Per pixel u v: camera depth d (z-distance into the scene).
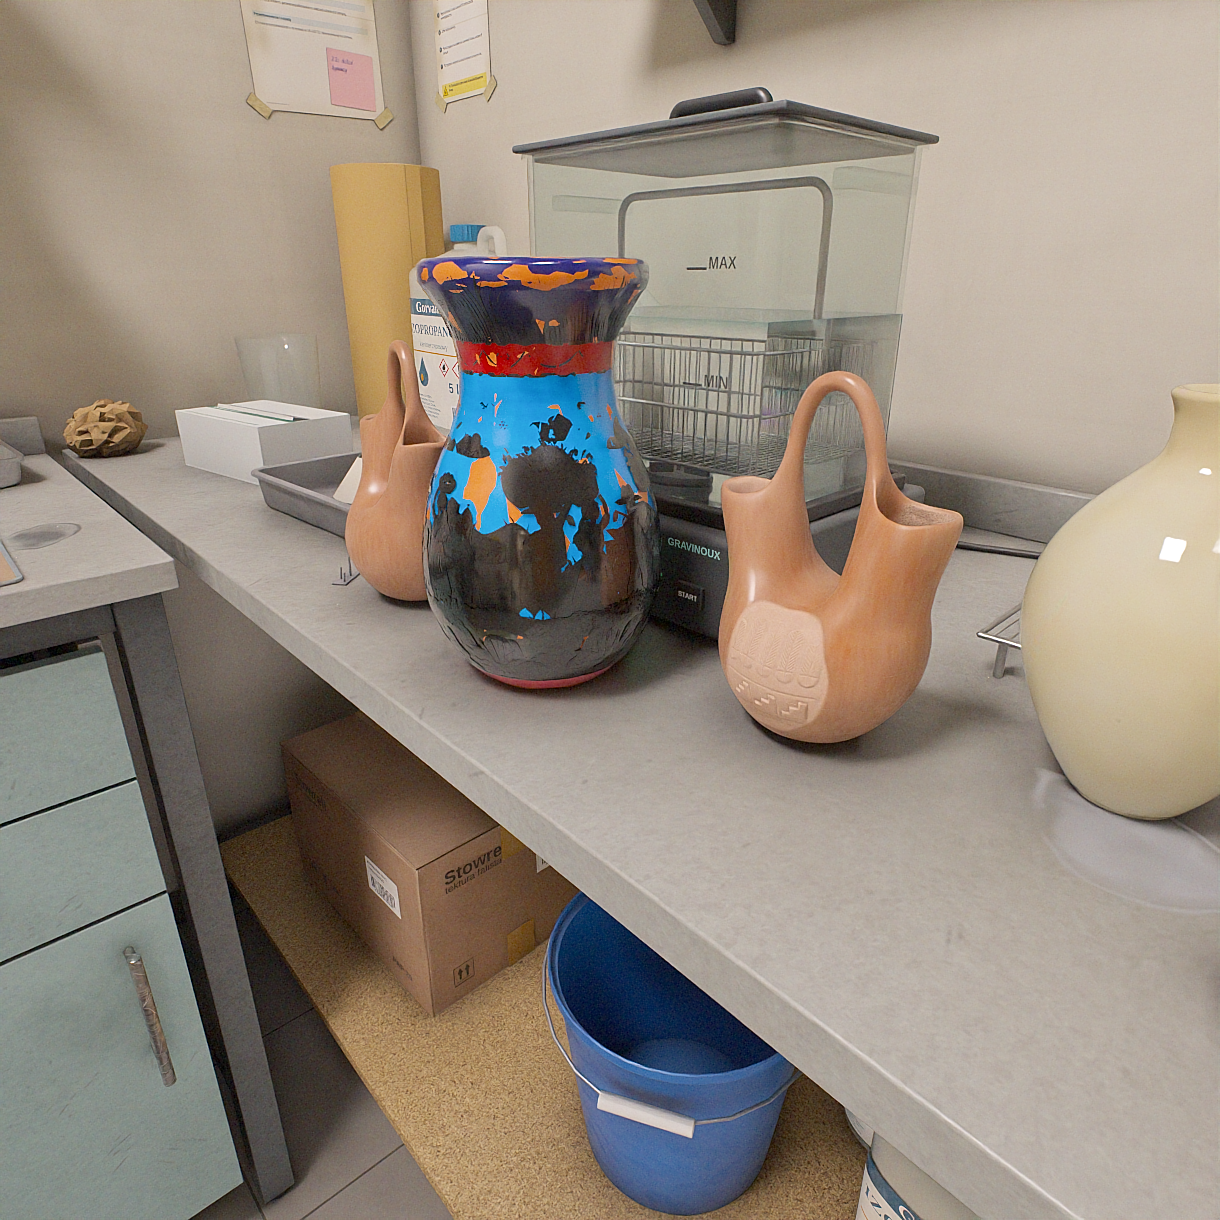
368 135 1.327
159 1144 0.885
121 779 0.749
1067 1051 0.261
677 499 0.551
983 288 0.767
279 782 1.551
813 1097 0.977
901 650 0.378
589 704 0.471
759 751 0.424
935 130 0.763
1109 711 0.332
